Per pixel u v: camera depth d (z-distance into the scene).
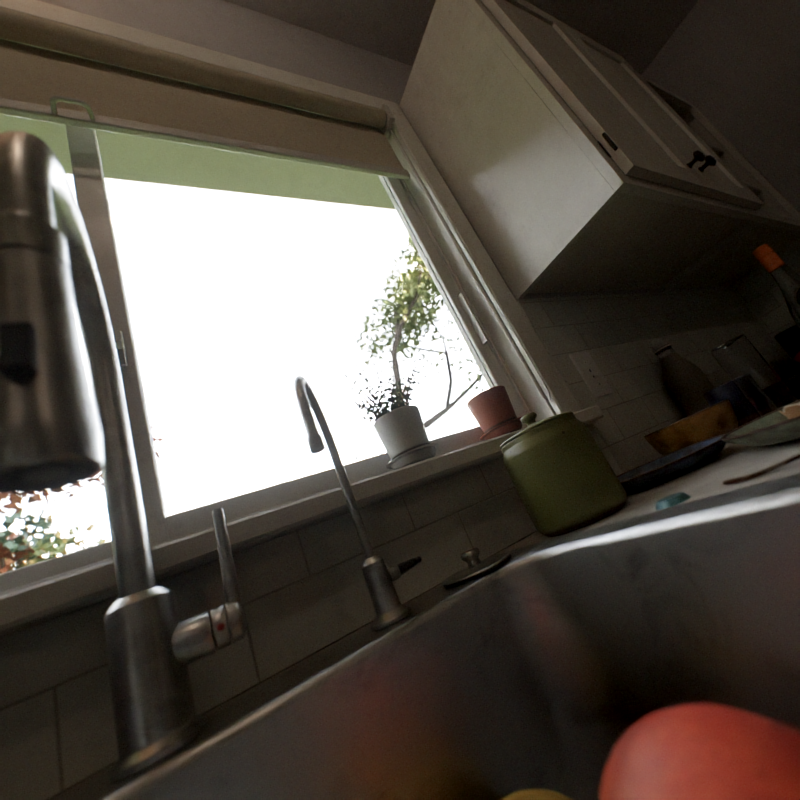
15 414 0.153
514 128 0.841
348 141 0.962
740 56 1.492
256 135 0.822
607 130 0.720
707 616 0.280
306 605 0.433
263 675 0.389
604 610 0.353
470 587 0.392
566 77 0.790
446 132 1.015
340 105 0.966
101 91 0.697
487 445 0.609
